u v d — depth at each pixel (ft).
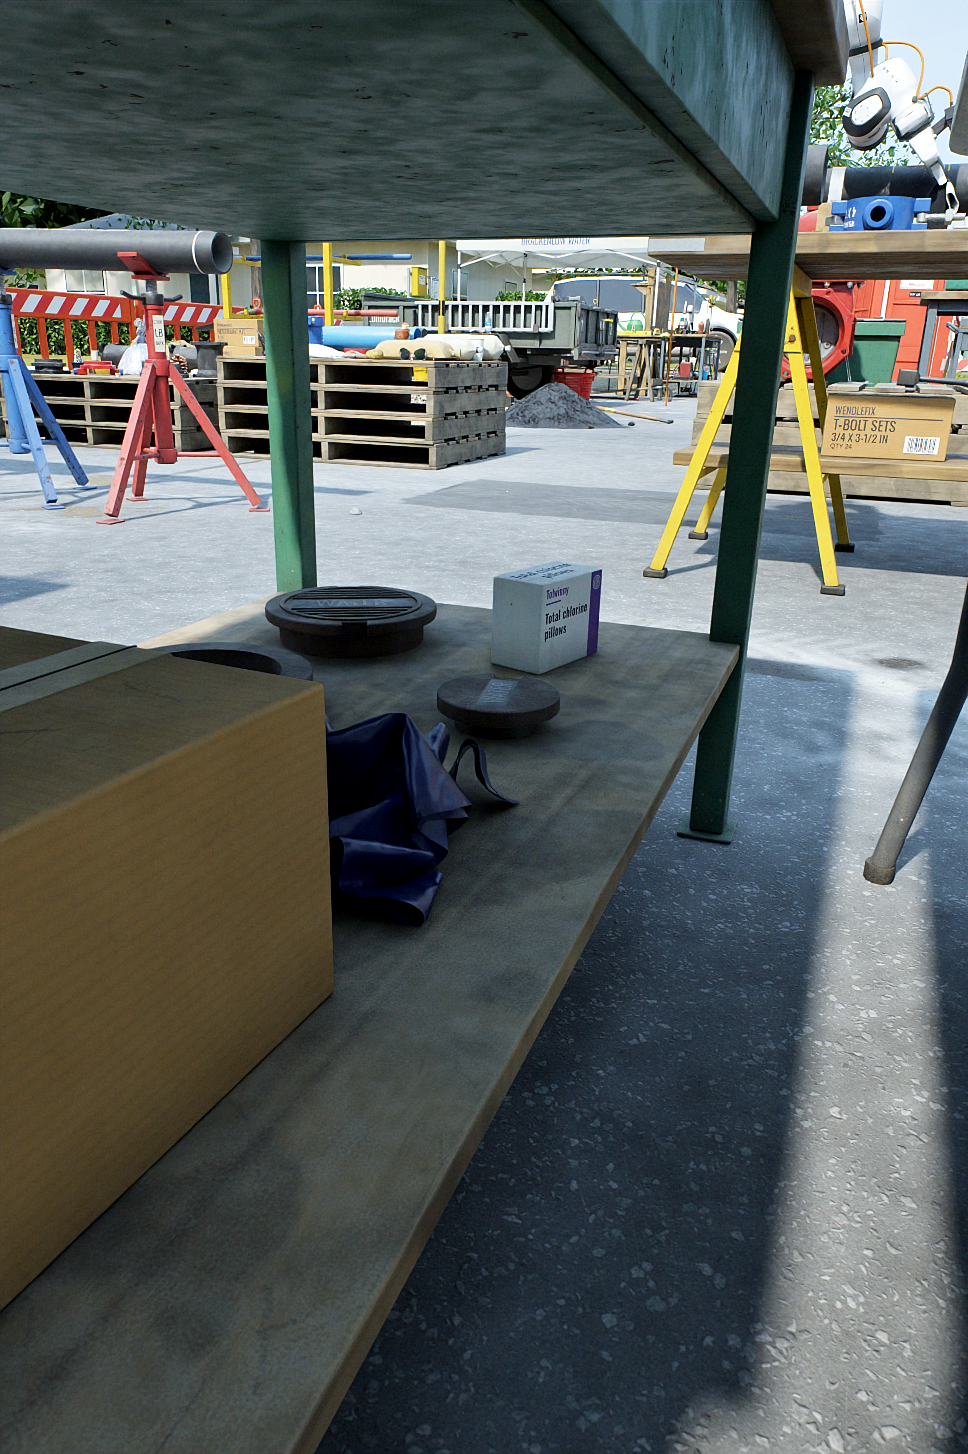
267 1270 1.128
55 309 30.796
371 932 1.788
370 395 17.759
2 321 11.449
